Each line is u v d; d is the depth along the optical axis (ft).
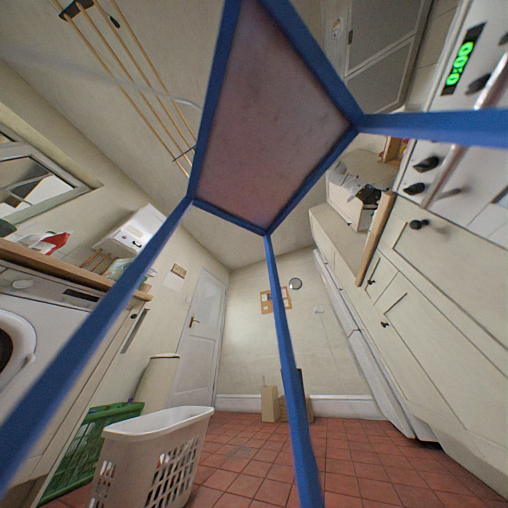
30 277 2.040
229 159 1.178
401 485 1.940
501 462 1.313
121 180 5.459
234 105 0.938
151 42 3.479
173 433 1.886
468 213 0.950
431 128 0.584
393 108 2.794
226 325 8.459
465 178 0.908
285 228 8.360
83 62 3.657
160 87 4.032
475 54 0.731
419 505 1.662
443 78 0.870
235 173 1.264
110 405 3.225
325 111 0.979
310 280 7.989
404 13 2.022
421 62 2.306
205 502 1.853
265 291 8.763
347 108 0.922
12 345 1.720
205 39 3.479
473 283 1.085
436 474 2.091
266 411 4.633
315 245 9.463
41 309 2.048
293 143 1.112
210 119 0.934
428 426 2.795
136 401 3.494
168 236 0.950
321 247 6.215
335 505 1.719
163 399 3.703
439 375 1.750
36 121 3.777
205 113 0.911
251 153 1.152
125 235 4.139
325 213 5.432
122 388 3.706
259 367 6.340
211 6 3.167
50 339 2.039
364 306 3.568
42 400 0.377
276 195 1.443
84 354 0.460
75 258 3.640
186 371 5.499
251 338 7.323
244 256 10.275
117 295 0.600
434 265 1.343
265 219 1.671
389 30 2.121
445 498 1.728
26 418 0.353
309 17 3.317
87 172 4.534
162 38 3.444
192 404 5.301
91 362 2.283
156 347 4.764
